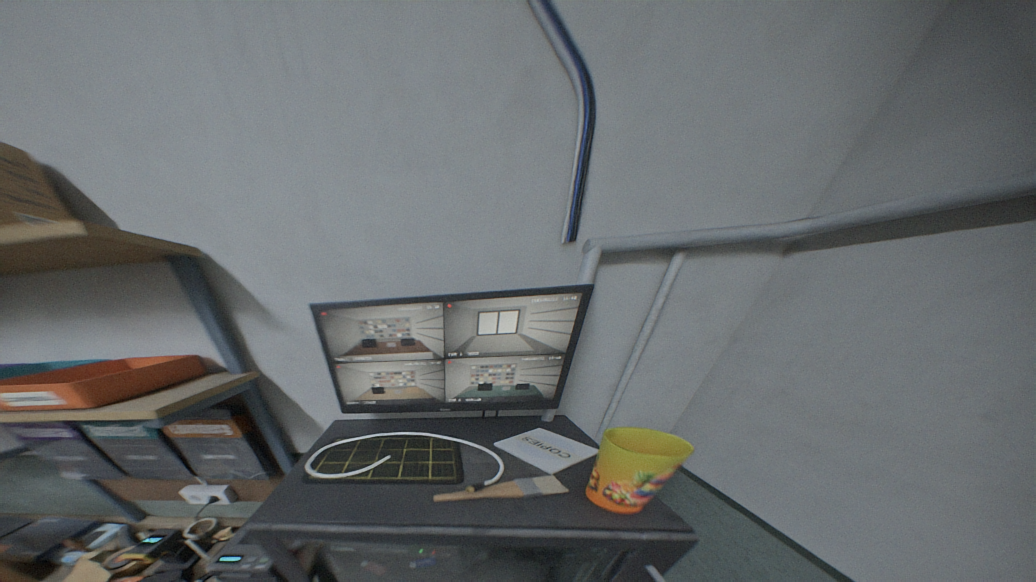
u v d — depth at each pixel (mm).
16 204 389
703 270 447
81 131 399
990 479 272
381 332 465
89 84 369
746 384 484
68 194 447
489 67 335
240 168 411
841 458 372
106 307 561
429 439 561
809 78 323
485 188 405
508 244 445
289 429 735
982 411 274
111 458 780
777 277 436
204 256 489
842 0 291
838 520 377
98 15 333
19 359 658
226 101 369
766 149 360
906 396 319
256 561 701
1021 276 254
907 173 314
